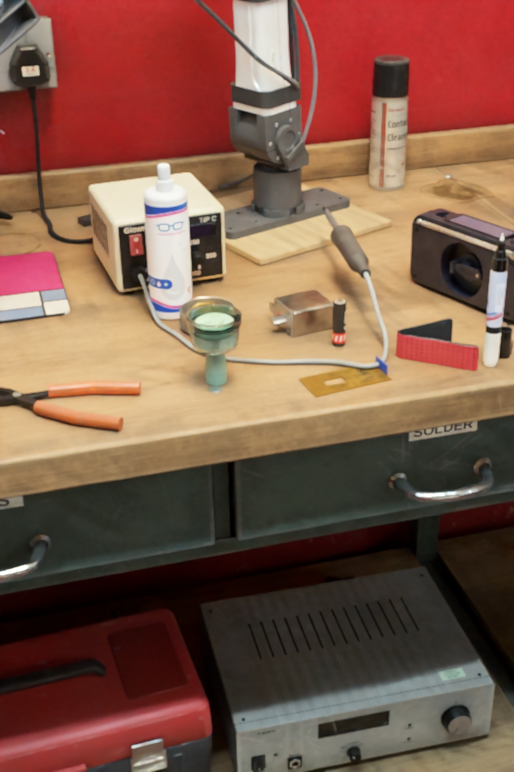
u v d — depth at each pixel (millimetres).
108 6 1426
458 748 1531
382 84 1481
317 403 1030
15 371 1097
